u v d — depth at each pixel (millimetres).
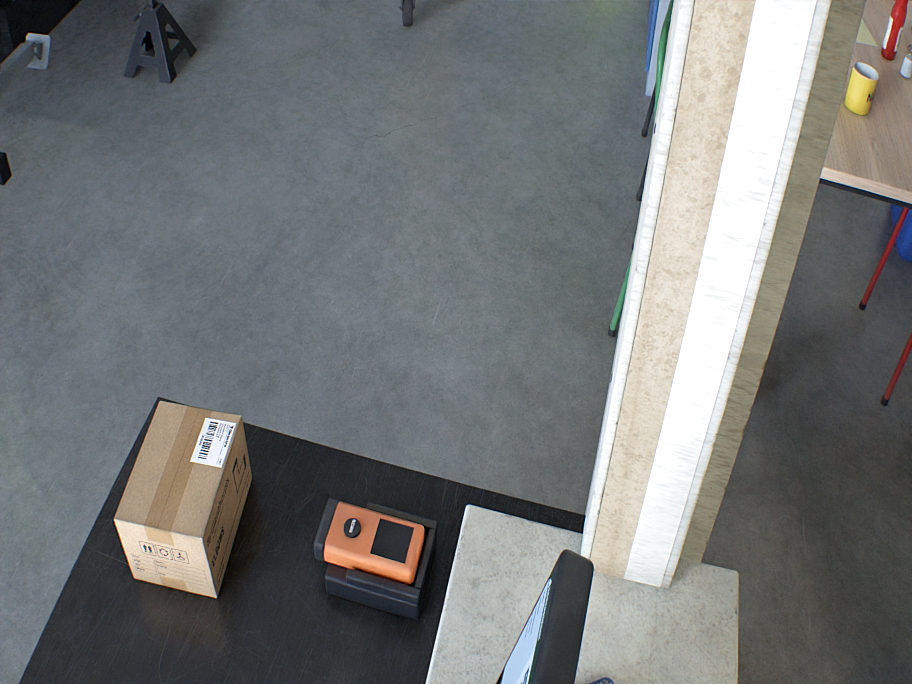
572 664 545
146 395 2443
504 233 2995
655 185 674
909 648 2024
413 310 2728
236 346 2588
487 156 3286
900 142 2124
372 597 995
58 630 953
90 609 976
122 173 3123
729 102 619
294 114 3412
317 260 2856
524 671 585
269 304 2711
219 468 998
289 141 3289
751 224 671
